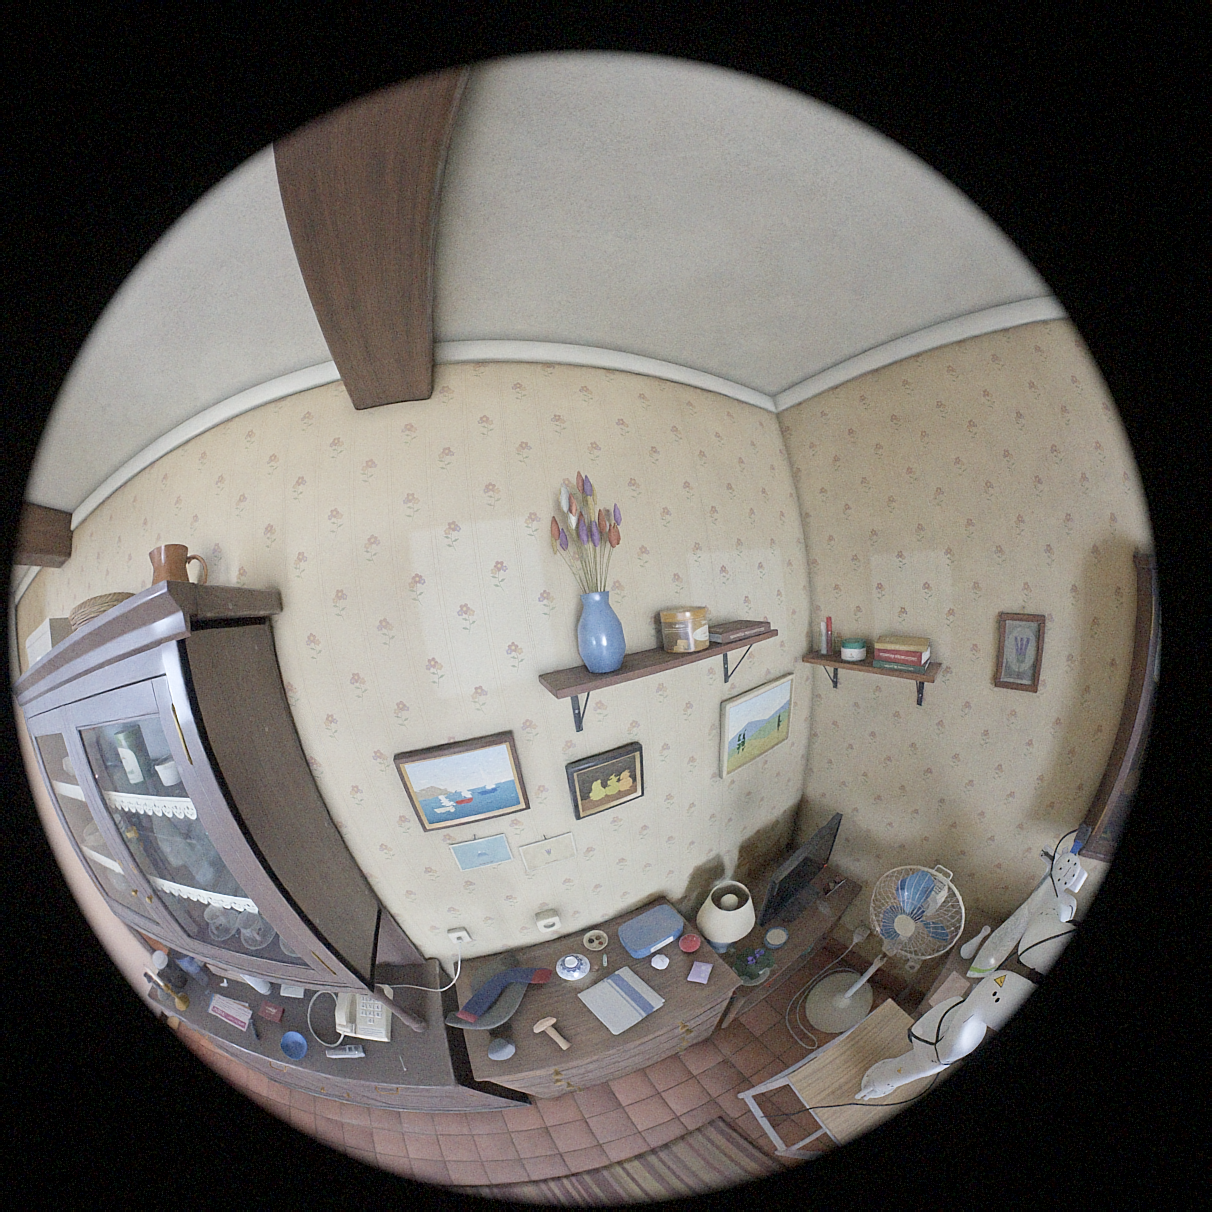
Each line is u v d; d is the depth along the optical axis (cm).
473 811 66.6
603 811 77.8
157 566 23.7
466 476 63.8
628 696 80.6
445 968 64.8
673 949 67.5
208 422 33.4
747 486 92.4
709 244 31.3
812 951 79.1
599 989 55.6
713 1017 52.1
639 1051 41.6
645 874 88.0
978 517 40.9
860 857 82.8
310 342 36.9
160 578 24.2
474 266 35.0
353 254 15.3
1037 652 26.5
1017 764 29.1
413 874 62.6
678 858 92.4
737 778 98.4
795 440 95.1
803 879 83.4
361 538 56.8
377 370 42.4
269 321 24.0
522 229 27.9
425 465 60.3
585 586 74.9
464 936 65.2
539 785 73.7
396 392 51.7
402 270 22.1
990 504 35.9
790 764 110.5
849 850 88.9
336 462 52.7
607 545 76.2
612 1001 50.9
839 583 94.1
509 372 64.5
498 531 67.2
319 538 53.2
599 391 73.0
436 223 19.9
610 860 82.6
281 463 47.1
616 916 85.9
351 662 57.6
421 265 22.5
